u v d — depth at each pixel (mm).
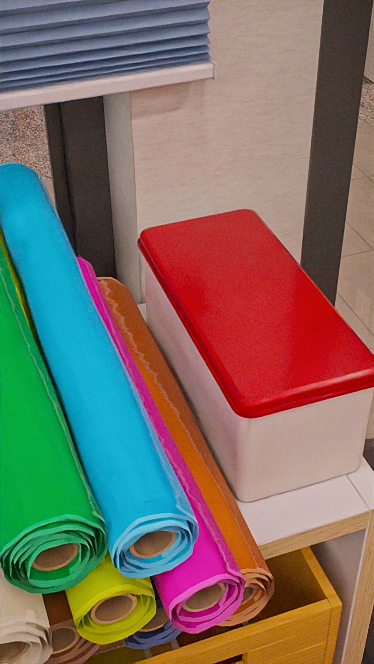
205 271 894
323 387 760
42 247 879
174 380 893
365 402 797
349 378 766
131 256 1090
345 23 953
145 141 960
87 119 1052
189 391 911
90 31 832
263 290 867
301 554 935
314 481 844
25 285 860
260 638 868
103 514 631
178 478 714
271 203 1072
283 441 790
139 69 871
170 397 852
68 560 622
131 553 636
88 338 764
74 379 729
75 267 875
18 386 696
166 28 863
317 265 1154
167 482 643
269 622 868
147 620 666
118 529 613
